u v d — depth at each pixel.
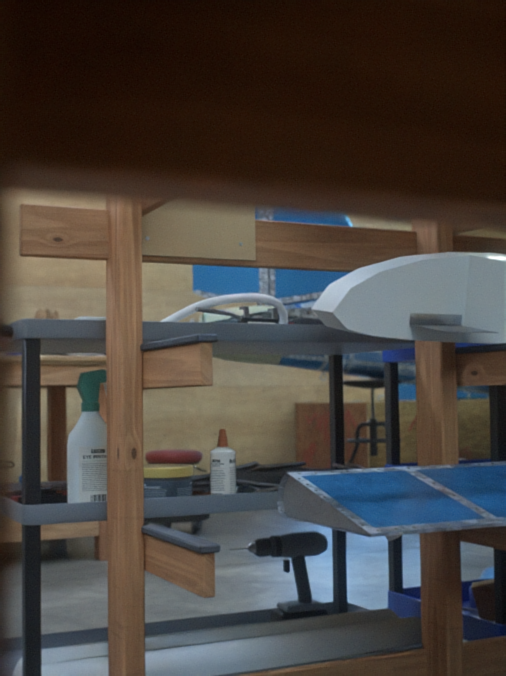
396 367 2.520
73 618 3.195
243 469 2.086
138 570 1.611
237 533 5.199
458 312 1.818
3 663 0.193
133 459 1.620
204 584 1.386
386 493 1.626
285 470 2.119
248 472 2.037
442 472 1.774
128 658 1.594
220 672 1.843
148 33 0.309
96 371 1.815
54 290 6.973
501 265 1.766
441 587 1.880
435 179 0.353
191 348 1.440
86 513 1.711
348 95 0.339
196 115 0.314
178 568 1.476
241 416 7.525
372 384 5.332
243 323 1.863
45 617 3.215
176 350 1.496
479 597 2.337
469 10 0.364
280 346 2.054
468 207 0.360
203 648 1.855
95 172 0.300
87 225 1.685
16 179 0.304
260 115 0.324
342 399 2.458
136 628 1.603
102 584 3.789
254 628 2.014
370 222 8.136
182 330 1.809
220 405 7.457
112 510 1.656
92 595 3.575
